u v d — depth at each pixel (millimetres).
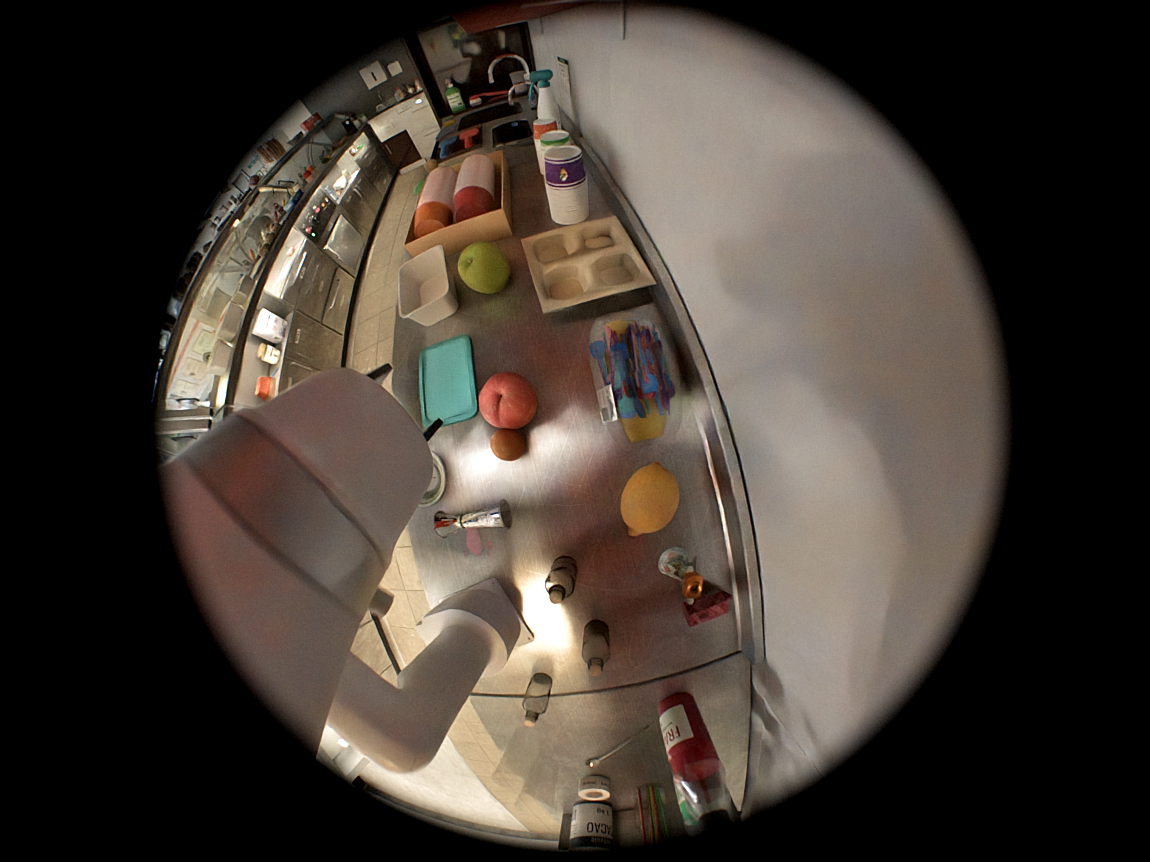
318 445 53
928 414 68
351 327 1603
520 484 373
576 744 272
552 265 403
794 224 125
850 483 136
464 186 387
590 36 162
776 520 244
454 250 457
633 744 266
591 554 349
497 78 632
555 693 303
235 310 556
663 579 336
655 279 386
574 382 396
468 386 397
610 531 354
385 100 1163
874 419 110
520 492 371
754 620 267
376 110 1199
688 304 349
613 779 239
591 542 353
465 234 425
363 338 1565
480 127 623
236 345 566
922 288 55
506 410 320
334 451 57
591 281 392
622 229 412
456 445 389
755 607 271
